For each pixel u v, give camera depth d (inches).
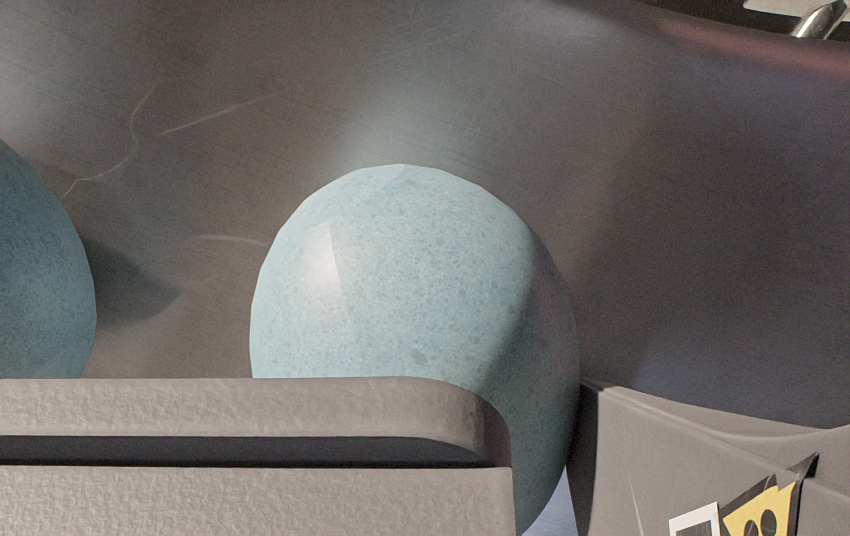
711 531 3.18
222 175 6.19
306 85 5.75
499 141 5.68
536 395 4.62
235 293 6.67
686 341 6.14
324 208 4.61
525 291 4.45
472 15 5.34
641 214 5.75
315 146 5.95
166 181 6.31
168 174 6.28
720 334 6.07
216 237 6.46
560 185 5.75
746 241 5.71
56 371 5.71
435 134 5.74
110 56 5.92
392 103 5.69
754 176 5.51
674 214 5.71
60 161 6.40
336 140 5.89
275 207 6.24
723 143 5.45
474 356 4.36
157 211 6.45
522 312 4.44
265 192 6.19
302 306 4.55
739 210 5.62
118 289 6.88
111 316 7.03
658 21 5.24
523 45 5.37
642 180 5.63
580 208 5.80
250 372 7.03
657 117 5.43
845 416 6.22
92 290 6.00
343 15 5.48
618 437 4.40
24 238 5.21
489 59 5.44
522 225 4.72
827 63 5.23
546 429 4.83
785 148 5.41
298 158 6.01
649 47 5.26
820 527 2.44
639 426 4.04
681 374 6.28
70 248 5.64
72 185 6.48
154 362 7.18
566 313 4.76
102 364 7.30
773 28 32.73
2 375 5.39
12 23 5.96
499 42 5.39
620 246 5.88
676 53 5.26
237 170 6.15
